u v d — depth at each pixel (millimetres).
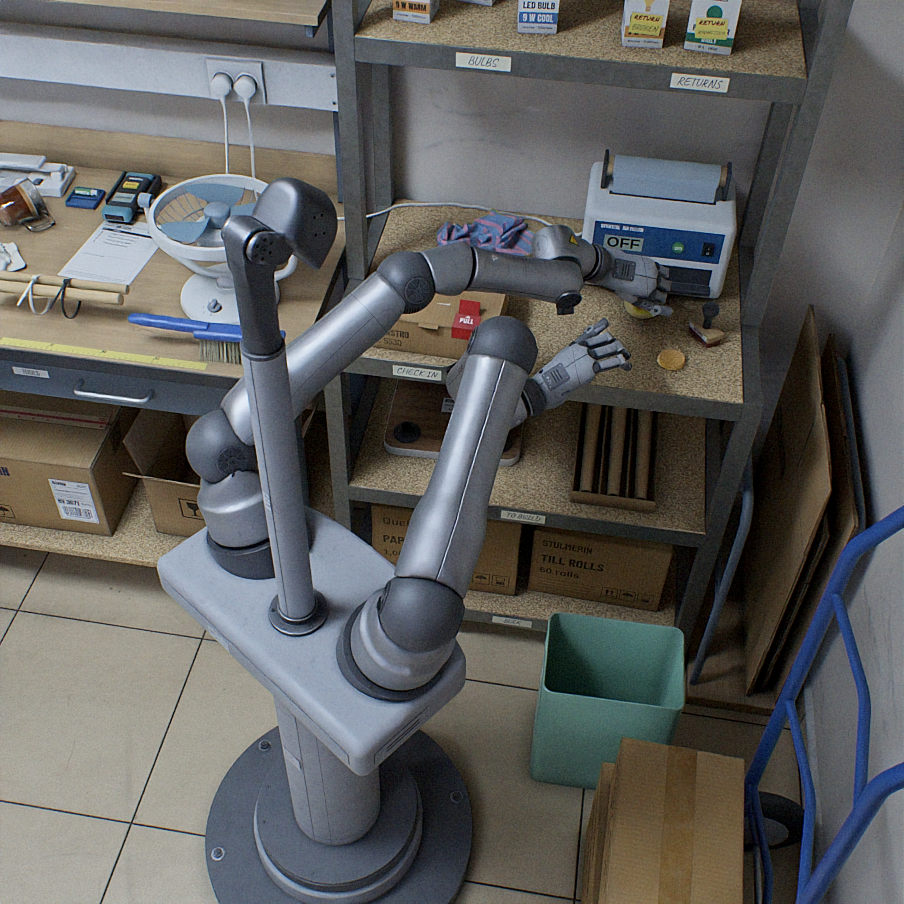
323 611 1642
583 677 2360
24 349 1985
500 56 1773
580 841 2250
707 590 2658
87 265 2161
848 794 2034
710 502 2239
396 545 2446
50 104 2349
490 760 2371
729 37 1745
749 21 1853
